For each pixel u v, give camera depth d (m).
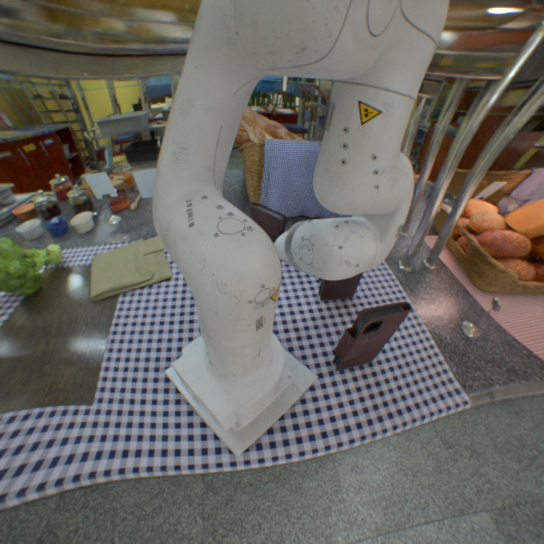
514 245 0.518
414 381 0.375
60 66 0.265
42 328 0.414
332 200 0.232
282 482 0.847
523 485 0.855
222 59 0.162
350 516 0.761
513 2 0.253
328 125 0.207
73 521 0.734
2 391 0.323
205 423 0.326
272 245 0.193
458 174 0.997
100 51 0.243
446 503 0.797
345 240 0.262
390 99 0.157
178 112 0.195
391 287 0.552
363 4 0.090
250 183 0.707
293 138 0.670
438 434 0.967
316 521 0.749
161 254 0.605
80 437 0.286
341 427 0.323
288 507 0.779
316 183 0.241
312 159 0.620
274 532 0.726
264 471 0.881
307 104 3.740
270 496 0.806
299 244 0.309
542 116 2.283
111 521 0.733
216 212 0.196
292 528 0.735
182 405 0.344
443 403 0.337
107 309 0.468
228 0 0.125
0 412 0.302
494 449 0.929
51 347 0.385
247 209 0.788
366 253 0.276
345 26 0.095
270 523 0.743
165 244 0.223
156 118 3.116
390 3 0.097
